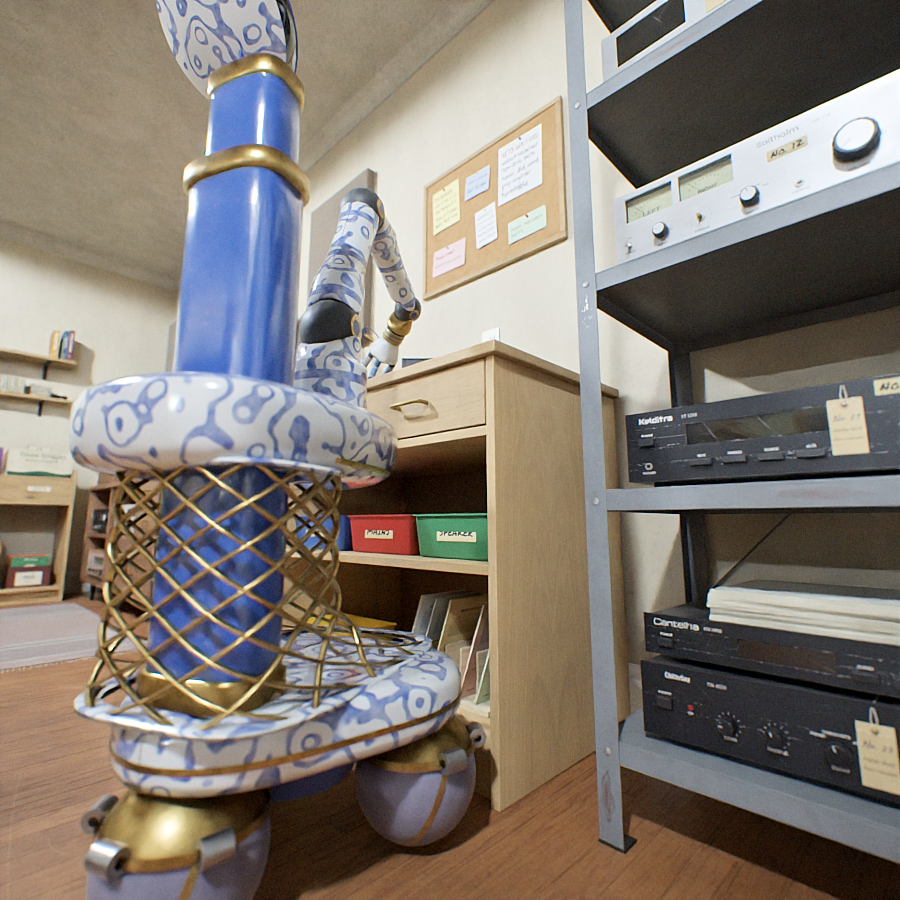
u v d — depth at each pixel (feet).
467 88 6.230
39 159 9.081
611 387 4.205
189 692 1.737
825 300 3.230
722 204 2.571
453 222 6.046
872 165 2.165
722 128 3.354
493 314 5.492
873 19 2.627
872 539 3.090
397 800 2.291
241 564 1.971
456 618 3.687
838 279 2.953
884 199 2.225
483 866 2.323
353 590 5.447
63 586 10.132
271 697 2.004
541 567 3.288
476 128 6.030
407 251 6.699
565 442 3.677
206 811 1.796
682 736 2.410
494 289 5.525
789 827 2.627
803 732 2.099
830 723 2.044
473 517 3.374
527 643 3.094
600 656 2.612
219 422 1.832
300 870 2.292
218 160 2.263
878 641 2.046
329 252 3.215
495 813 2.747
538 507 3.340
